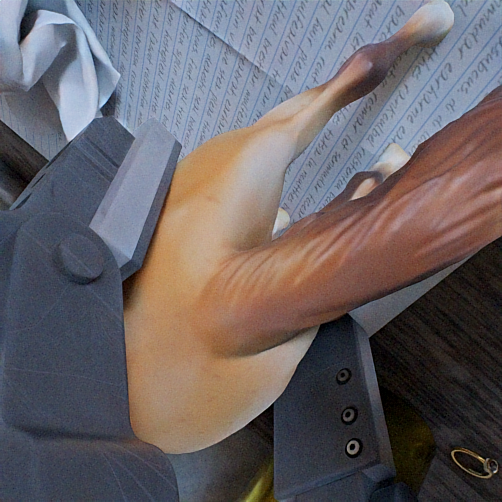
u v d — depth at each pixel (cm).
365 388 9.4
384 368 24.9
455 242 6.7
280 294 6.9
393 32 14.8
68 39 22.2
